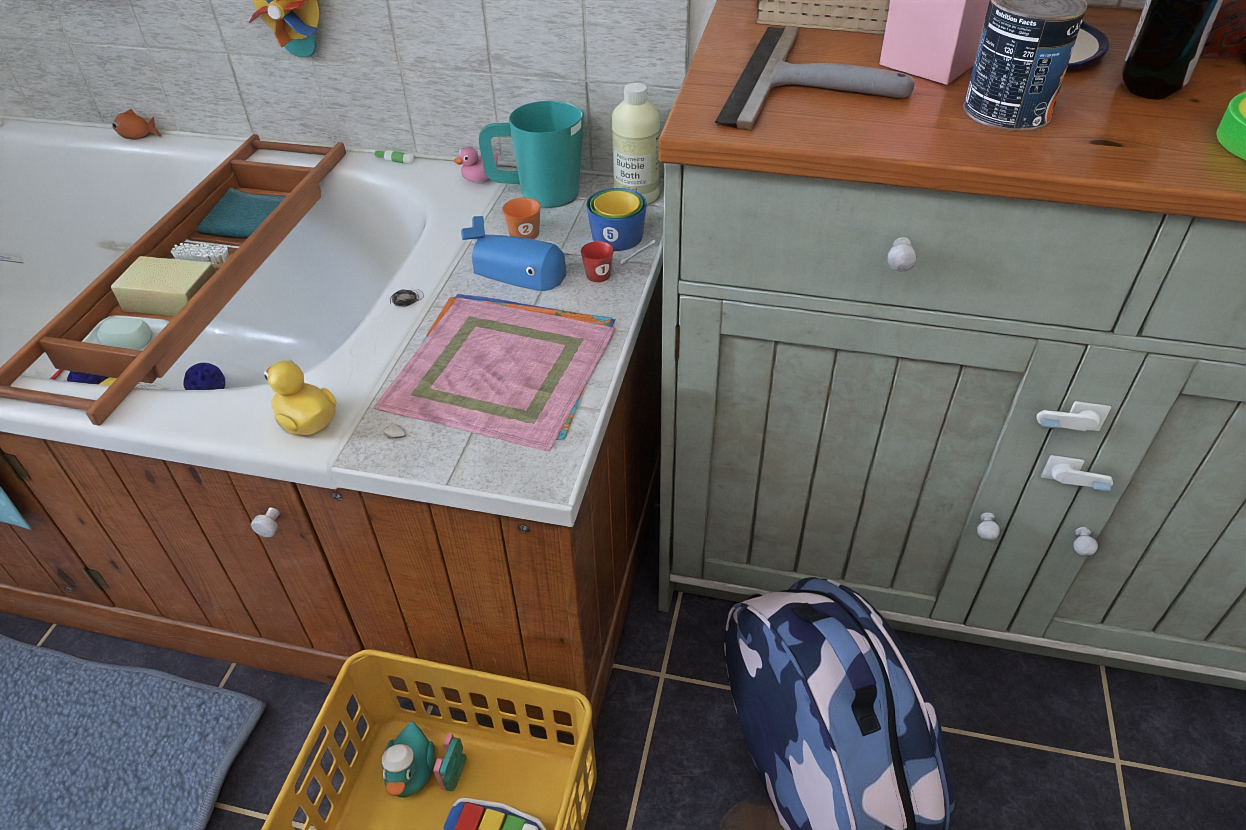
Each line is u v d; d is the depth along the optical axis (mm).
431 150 1495
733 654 1245
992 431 1085
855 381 1079
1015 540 1196
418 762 1271
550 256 1214
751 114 906
